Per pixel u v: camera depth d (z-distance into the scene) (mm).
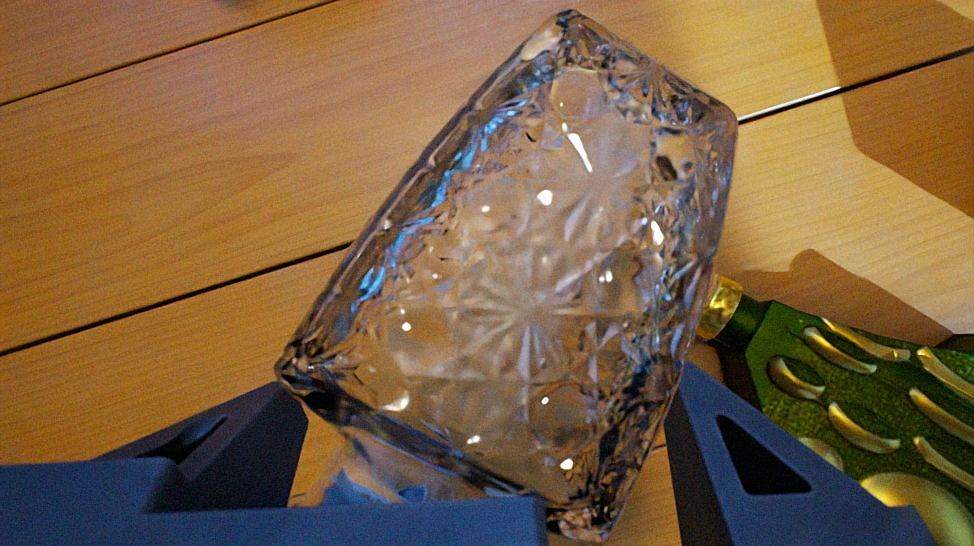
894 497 253
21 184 326
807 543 93
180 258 322
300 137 325
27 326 321
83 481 83
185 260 322
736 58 323
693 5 325
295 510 77
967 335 299
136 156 326
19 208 325
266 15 329
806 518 96
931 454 258
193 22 329
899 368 264
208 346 319
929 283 315
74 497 81
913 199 317
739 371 286
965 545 248
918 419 261
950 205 317
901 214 317
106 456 100
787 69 322
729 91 322
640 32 325
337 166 323
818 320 272
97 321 322
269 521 76
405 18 327
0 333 321
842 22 323
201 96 327
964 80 320
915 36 322
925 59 321
